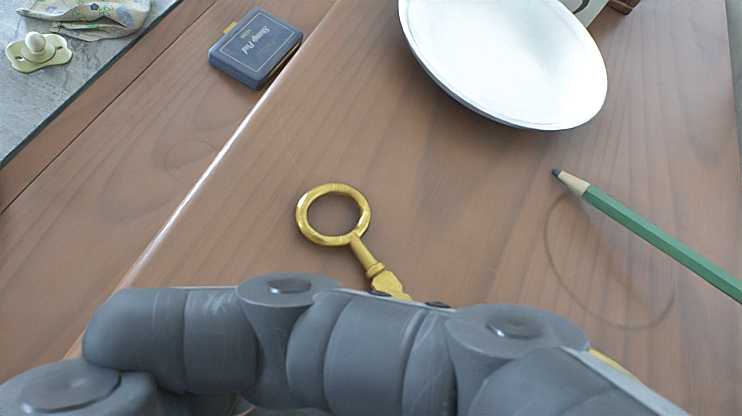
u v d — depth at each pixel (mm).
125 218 442
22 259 401
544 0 263
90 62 505
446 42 238
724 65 318
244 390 75
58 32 507
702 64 310
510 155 219
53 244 414
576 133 240
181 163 485
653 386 183
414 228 186
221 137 512
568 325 65
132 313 71
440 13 247
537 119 226
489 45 246
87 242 423
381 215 185
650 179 240
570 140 236
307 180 183
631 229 204
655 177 242
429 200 194
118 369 69
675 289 210
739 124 335
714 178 256
